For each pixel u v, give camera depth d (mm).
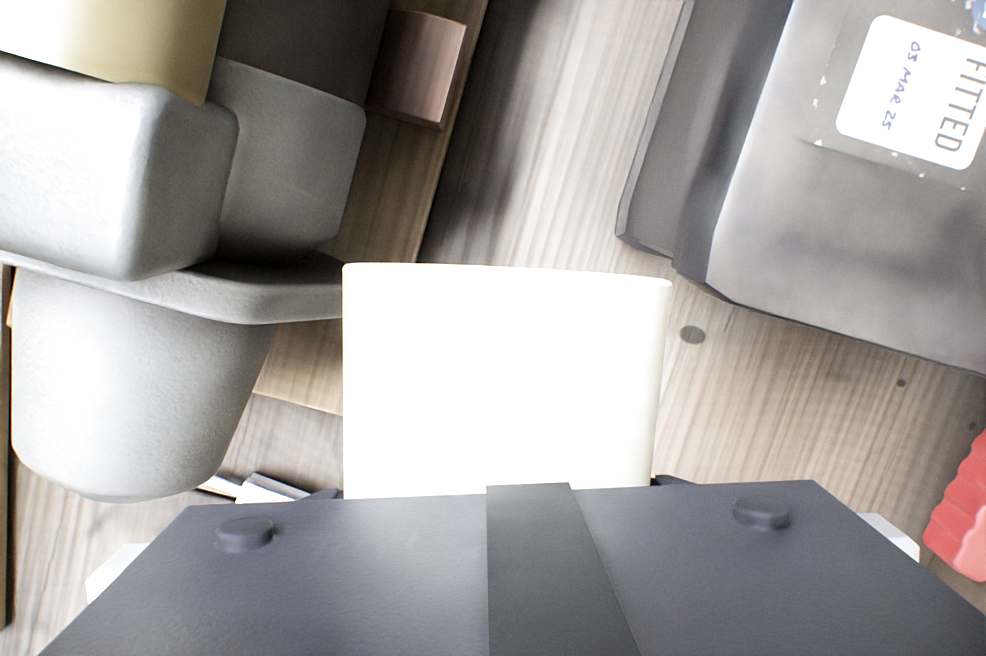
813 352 395
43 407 262
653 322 130
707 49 293
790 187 210
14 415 275
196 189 210
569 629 59
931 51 203
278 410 394
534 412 120
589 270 384
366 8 256
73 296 248
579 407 122
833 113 206
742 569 76
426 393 122
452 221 377
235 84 229
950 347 220
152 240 189
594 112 369
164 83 182
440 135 351
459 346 119
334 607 71
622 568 77
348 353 136
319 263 310
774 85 205
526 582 69
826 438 404
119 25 171
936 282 216
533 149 372
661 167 314
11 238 181
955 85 205
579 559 73
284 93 237
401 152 352
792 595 70
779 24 204
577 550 76
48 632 415
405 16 292
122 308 249
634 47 364
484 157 372
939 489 411
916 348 220
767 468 406
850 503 411
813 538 82
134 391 258
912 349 220
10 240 181
